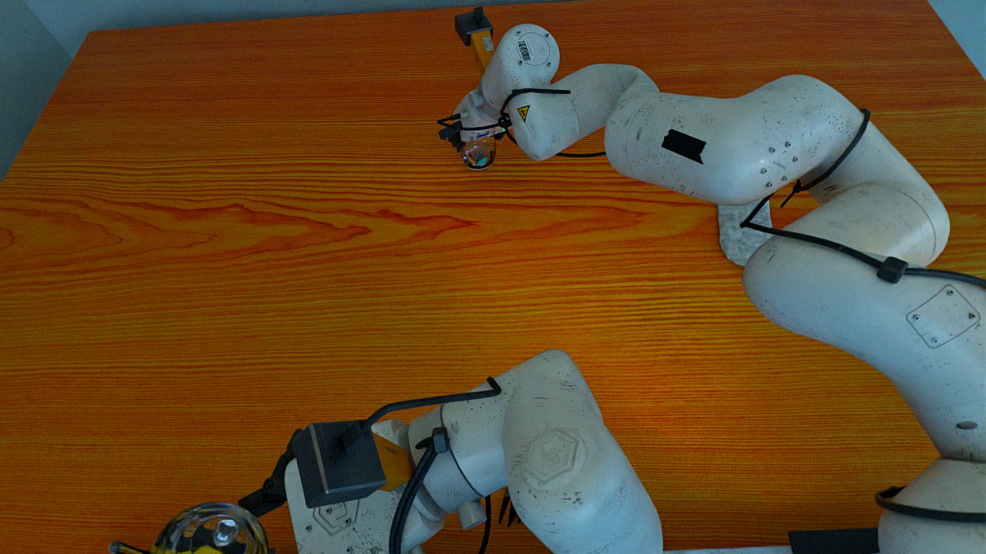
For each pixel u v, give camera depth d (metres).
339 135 1.013
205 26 1.209
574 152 0.966
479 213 0.906
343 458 0.306
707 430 0.708
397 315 0.815
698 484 0.675
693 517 0.656
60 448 0.731
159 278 0.867
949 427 0.335
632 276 0.832
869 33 1.102
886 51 1.071
